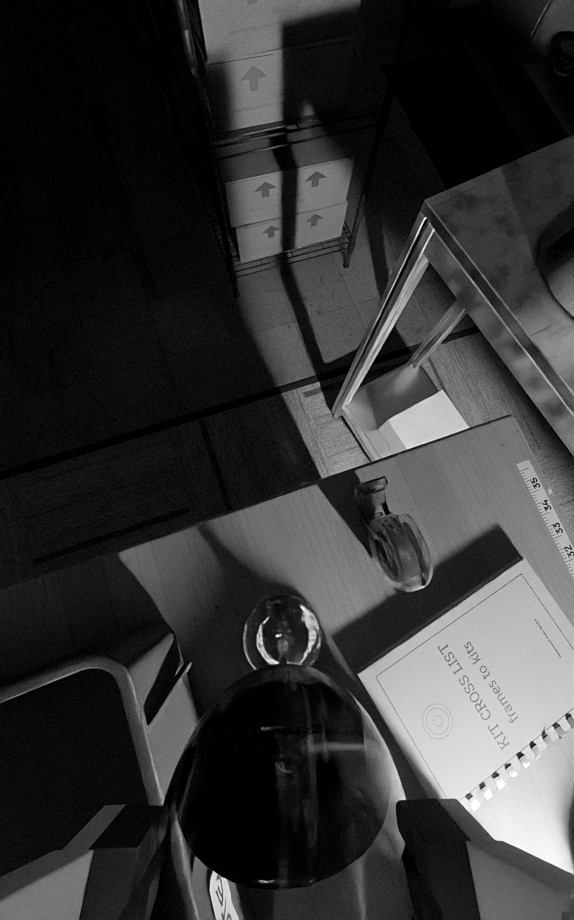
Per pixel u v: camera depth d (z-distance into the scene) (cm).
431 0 157.4
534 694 25.3
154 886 6.0
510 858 5.0
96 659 16.1
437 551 28.0
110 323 124.5
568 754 25.3
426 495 28.9
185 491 113.0
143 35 148.8
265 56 69.4
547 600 26.8
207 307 128.0
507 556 28.2
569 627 26.5
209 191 139.4
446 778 23.8
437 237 42.9
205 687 25.0
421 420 96.0
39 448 113.4
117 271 129.2
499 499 29.2
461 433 30.3
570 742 25.5
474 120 155.6
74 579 26.0
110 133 143.0
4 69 147.3
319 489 28.5
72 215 133.4
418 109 155.0
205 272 131.2
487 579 27.6
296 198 102.6
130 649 18.8
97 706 24.0
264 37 66.7
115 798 22.9
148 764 15.3
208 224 136.0
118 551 26.7
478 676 25.3
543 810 24.4
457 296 44.7
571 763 25.2
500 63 164.1
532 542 28.6
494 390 127.1
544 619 26.5
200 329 125.9
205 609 26.1
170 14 87.1
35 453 113.0
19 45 150.7
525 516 29.0
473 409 125.0
